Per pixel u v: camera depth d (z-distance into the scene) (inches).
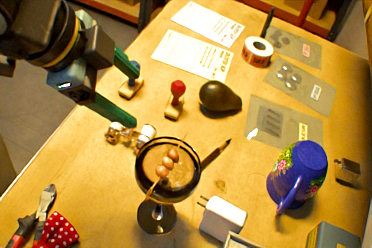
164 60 33.26
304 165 21.91
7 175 39.26
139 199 23.35
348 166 26.51
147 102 29.34
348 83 37.20
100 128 26.62
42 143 65.52
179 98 29.37
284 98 33.15
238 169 26.57
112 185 23.64
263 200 25.13
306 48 39.84
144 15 90.22
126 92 28.66
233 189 25.29
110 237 21.21
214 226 21.45
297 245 23.17
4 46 11.20
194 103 30.32
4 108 69.08
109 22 95.14
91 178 23.66
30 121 68.30
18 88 73.34
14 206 21.15
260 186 25.90
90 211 22.08
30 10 10.95
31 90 73.69
